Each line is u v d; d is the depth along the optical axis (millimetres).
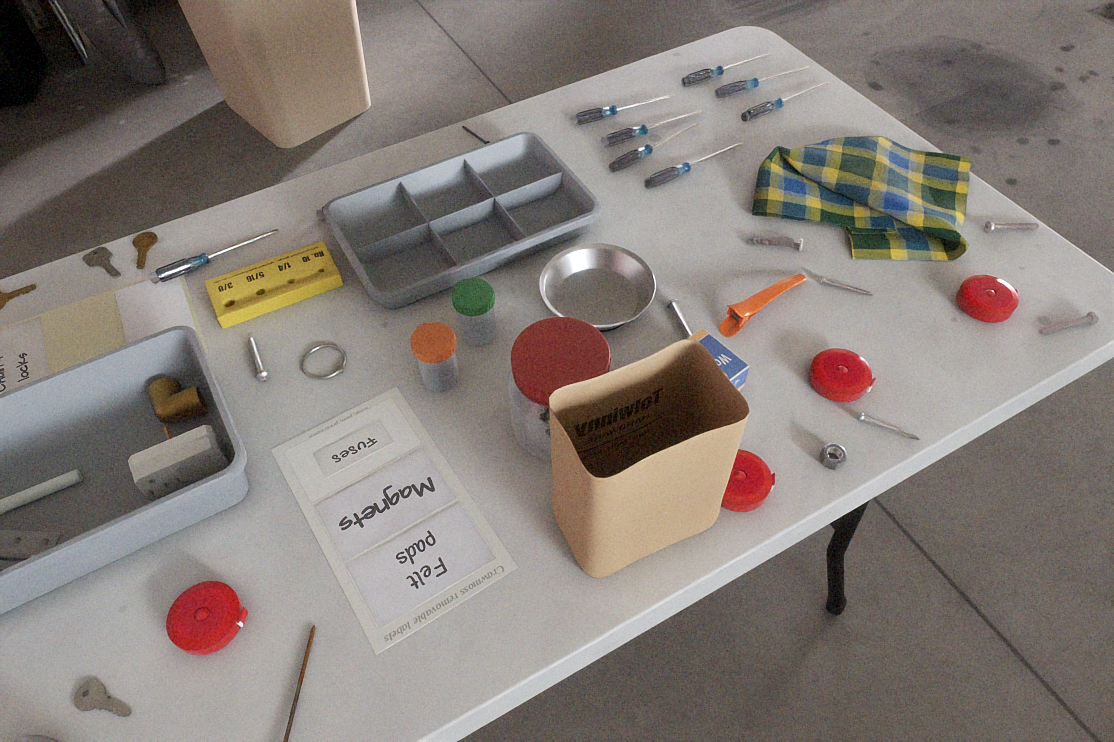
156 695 548
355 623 576
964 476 1474
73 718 540
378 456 661
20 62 2205
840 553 1153
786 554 1388
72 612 586
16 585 563
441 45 2422
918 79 2254
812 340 727
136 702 546
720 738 1209
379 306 765
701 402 568
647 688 1256
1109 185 1960
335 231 785
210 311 767
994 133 2096
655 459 488
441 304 765
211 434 637
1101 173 1988
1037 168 2006
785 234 813
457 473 650
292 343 739
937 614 1317
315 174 890
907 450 654
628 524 541
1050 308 744
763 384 698
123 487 646
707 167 882
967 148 2061
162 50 2442
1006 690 1242
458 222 816
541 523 621
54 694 550
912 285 766
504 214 810
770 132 918
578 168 886
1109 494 1445
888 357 713
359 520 625
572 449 491
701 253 799
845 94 960
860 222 816
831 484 636
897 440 660
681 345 540
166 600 590
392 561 603
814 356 716
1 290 790
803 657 1280
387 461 658
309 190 873
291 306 768
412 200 817
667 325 742
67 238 1929
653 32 2439
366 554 608
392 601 584
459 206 846
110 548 588
